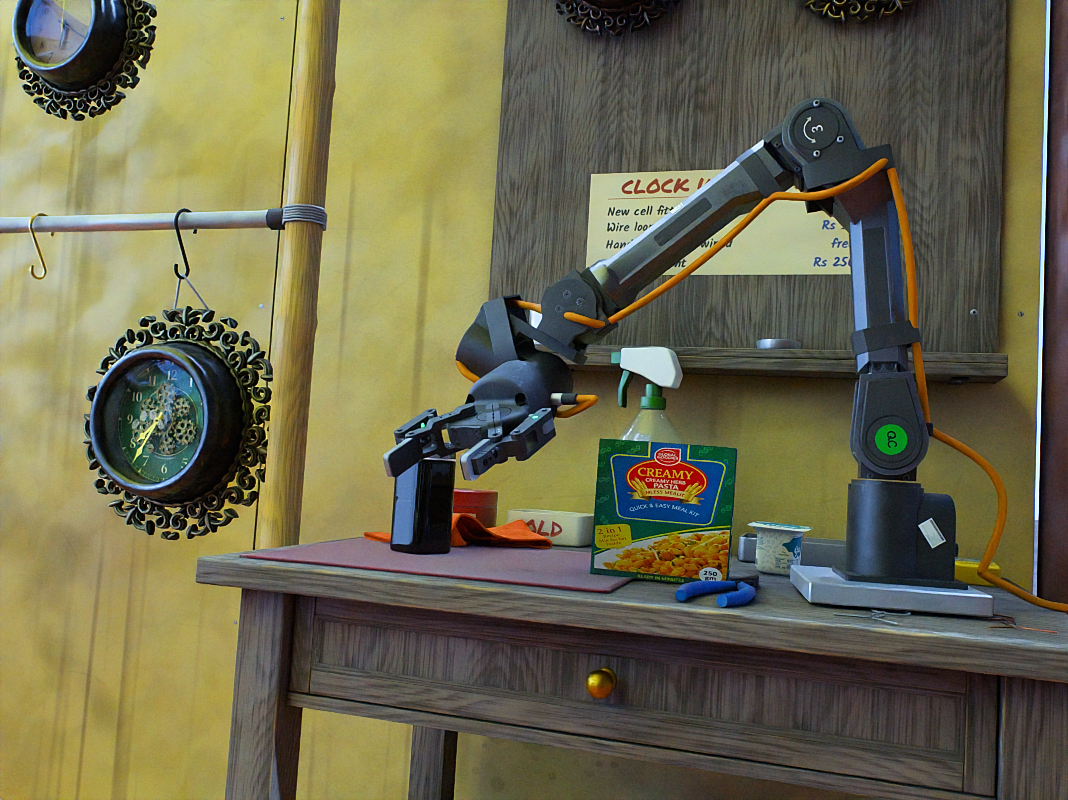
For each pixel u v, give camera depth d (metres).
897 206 0.826
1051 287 1.198
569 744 0.794
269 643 0.871
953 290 1.221
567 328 0.902
